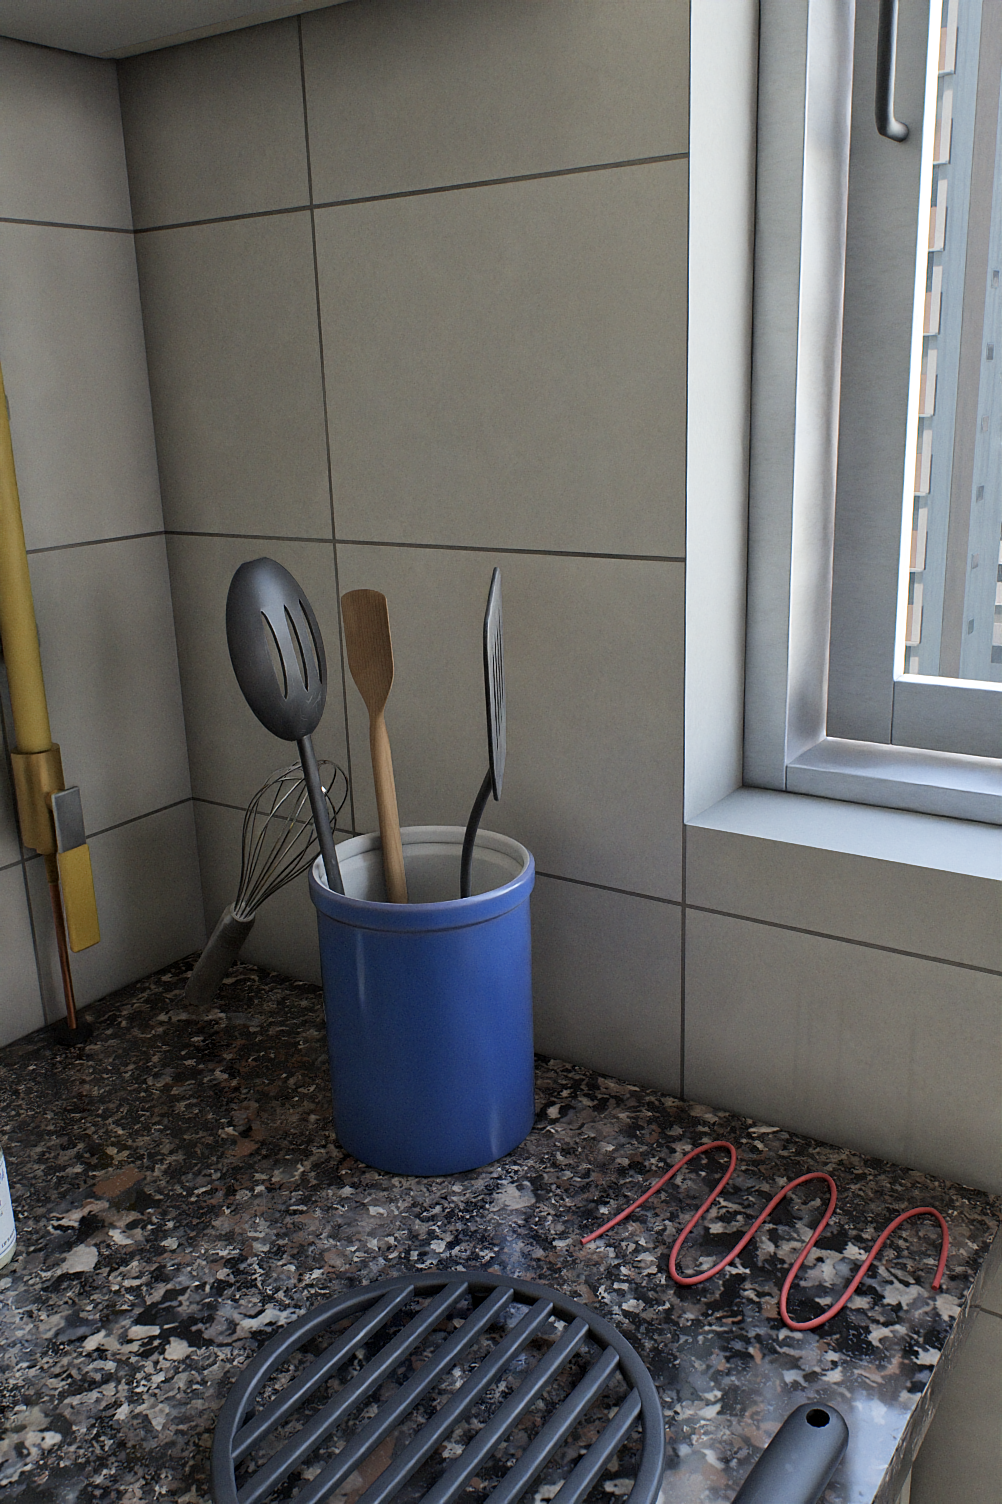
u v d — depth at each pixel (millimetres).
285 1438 524
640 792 736
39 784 798
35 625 787
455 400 741
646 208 648
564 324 690
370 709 734
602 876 766
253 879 947
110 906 912
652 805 734
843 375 751
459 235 713
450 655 790
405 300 744
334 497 811
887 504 755
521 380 713
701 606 706
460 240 713
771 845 697
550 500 722
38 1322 595
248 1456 516
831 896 684
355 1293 581
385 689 716
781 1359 557
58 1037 852
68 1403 547
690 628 698
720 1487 494
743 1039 738
